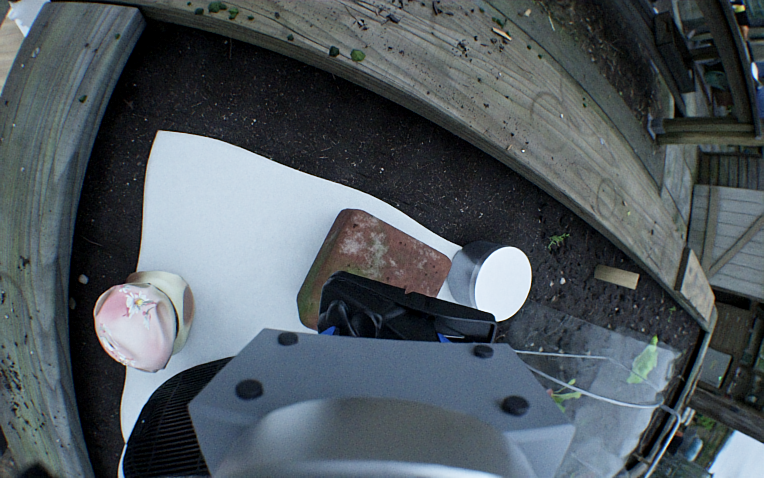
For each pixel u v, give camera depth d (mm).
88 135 127
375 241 221
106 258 190
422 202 302
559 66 1041
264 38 162
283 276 261
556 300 423
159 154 195
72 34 87
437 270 247
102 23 98
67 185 120
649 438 1093
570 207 324
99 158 169
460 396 62
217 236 231
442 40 204
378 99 262
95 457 191
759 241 1344
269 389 57
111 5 96
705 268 1850
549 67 252
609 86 1208
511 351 86
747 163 1522
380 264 226
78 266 175
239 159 225
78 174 130
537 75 247
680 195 1847
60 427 126
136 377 214
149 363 164
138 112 178
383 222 225
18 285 104
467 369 74
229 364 64
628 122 1322
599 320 499
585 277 449
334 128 255
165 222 209
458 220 324
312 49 172
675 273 506
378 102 262
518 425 52
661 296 648
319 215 264
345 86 250
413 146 287
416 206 302
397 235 228
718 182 1842
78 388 180
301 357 73
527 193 359
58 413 126
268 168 237
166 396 172
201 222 222
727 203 1649
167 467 111
